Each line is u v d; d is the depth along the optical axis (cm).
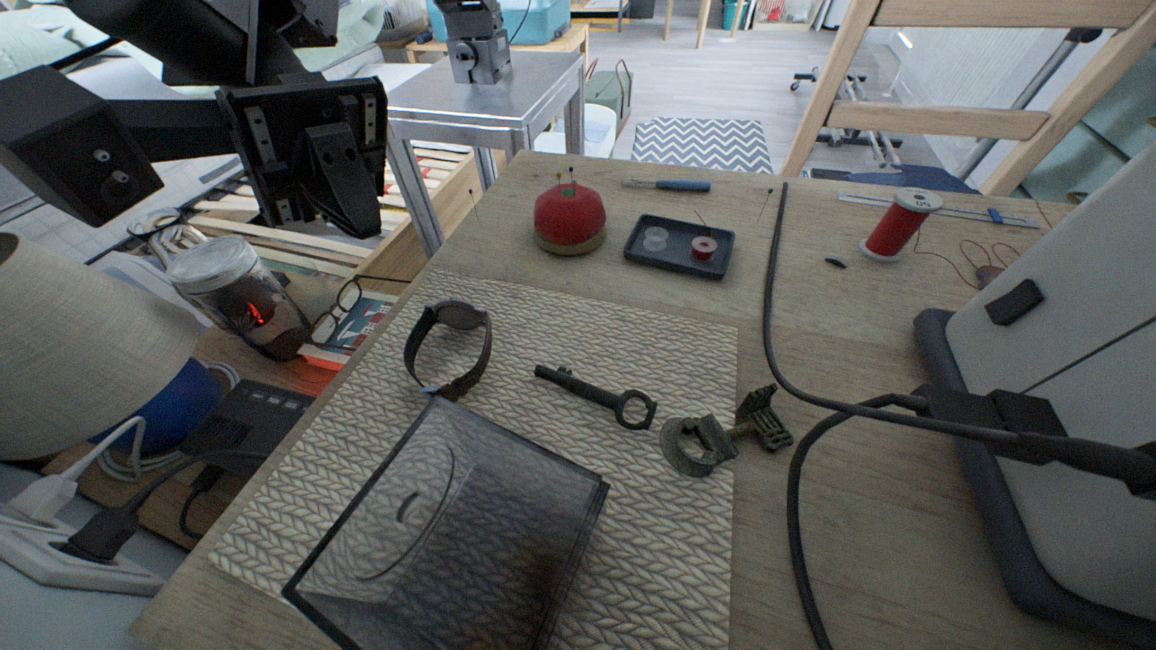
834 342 25.5
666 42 330.5
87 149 19.5
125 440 44.0
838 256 31.0
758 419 21.4
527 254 33.7
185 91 117.7
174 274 43.5
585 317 28.0
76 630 17.3
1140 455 11.4
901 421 14.3
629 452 21.2
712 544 18.1
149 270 91.4
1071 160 76.5
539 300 29.5
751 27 345.1
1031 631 15.6
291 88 21.1
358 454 22.1
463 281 31.4
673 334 26.5
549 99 65.6
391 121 65.9
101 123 19.4
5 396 33.5
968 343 20.5
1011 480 16.8
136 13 18.3
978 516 18.4
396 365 26.2
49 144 18.0
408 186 75.8
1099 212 15.5
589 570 17.7
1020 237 31.2
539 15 174.6
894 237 28.8
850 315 27.0
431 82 71.1
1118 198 15.0
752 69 273.4
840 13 313.5
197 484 42.4
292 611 17.6
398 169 74.0
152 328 41.5
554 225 31.2
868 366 24.2
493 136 61.3
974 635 15.6
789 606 16.6
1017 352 17.7
